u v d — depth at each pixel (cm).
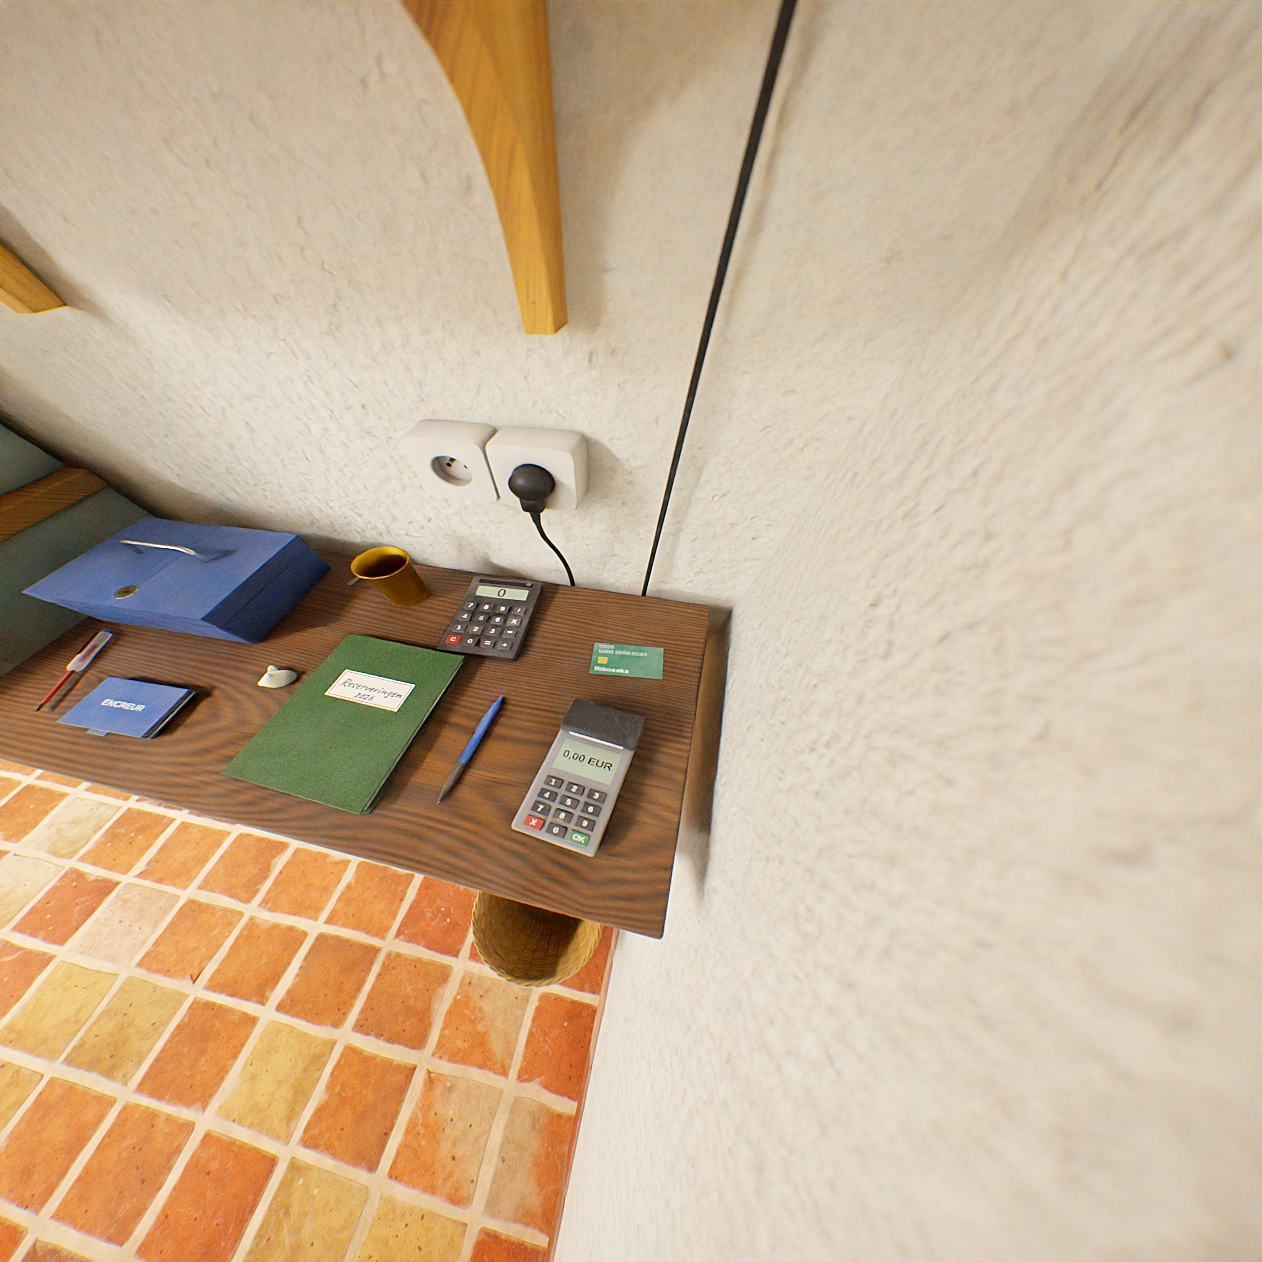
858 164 18.1
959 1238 9.4
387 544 60.1
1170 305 10.6
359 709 41.5
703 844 39.2
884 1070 12.6
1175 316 10.4
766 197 19.6
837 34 15.3
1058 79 15.2
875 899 15.1
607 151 19.3
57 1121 70.8
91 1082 73.8
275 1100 71.8
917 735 15.2
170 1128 70.0
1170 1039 7.2
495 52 13.6
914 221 19.3
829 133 17.5
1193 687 8.1
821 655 25.3
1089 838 9.1
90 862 96.9
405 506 50.2
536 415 33.8
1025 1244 8.3
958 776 12.9
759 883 24.5
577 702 39.1
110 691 44.0
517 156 16.9
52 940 87.4
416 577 50.8
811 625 28.2
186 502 61.5
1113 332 12.0
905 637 17.7
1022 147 16.7
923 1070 11.4
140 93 20.7
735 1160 19.3
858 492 26.4
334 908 89.9
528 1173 66.1
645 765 38.9
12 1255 62.3
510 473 35.5
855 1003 14.5
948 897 12.2
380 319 29.0
